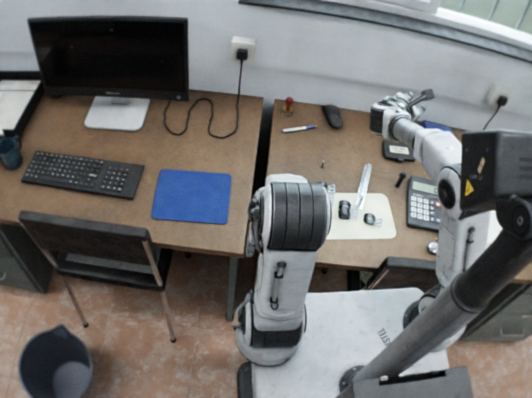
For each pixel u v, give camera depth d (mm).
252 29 1457
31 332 1788
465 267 739
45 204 1320
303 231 578
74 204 1332
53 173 1370
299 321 733
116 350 1807
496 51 1389
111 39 1299
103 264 1508
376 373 709
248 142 1551
